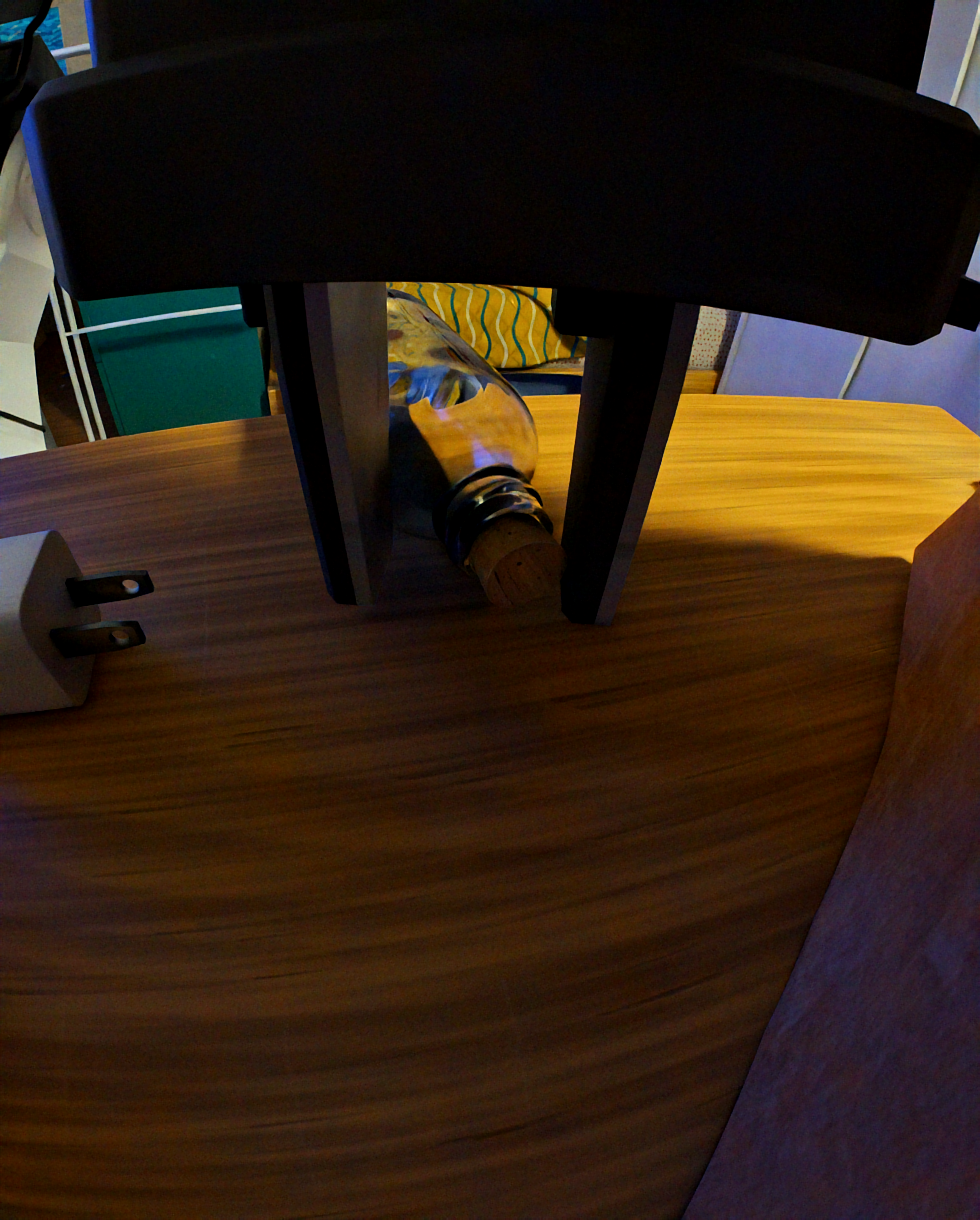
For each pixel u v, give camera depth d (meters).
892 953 0.051
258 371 1.396
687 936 0.075
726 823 0.088
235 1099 0.057
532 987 0.070
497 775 0.093
